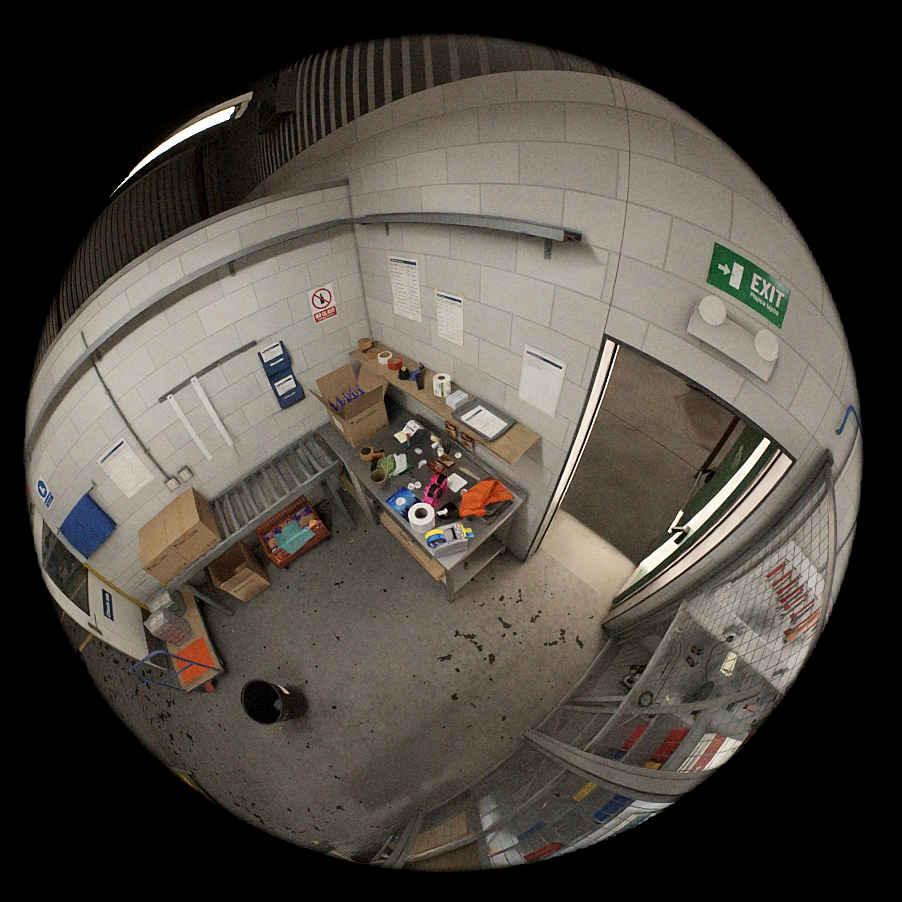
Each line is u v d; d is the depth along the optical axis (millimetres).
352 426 2223
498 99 602
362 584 2470
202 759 1013
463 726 1649
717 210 420
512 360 1480
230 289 1446
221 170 3369
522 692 1803
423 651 2077
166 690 1452
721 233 464
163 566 1505
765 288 437
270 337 1841
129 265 816
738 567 838
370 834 810
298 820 818
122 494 1408
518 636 2119
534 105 552
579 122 518
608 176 622
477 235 1173
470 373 1783
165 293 1041
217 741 1261
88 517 1113
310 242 1630
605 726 844
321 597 2377
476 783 1295
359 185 1451
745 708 638
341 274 1938
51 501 758
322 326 2086
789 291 355
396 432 2486
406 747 1532
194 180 3061
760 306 487
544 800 624
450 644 2111
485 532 1845
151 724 1003
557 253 968
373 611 2306
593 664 1781
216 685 1678
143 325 1114
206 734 1273
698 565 1123
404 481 2133
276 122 1468
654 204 580
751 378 632
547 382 1382
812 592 462
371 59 606
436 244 1375
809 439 482
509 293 1255
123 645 1181
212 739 1257
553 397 1403
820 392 385
